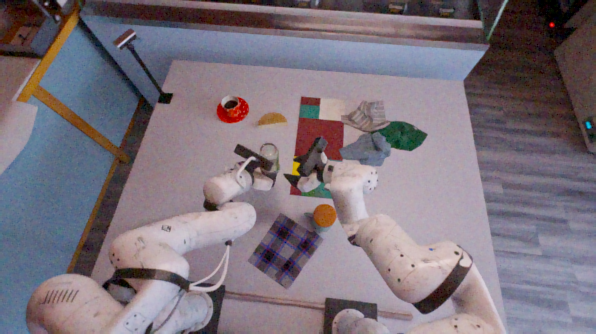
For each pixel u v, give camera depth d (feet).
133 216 3.643
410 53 4.422
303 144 4.040
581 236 5.833
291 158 3.960
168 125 4.217
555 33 7.962
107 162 6.029
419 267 1.382
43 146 4.557
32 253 4.560
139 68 5.537
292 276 3.298
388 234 1.599
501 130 6.913
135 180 3.852
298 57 4.778
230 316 3.151
